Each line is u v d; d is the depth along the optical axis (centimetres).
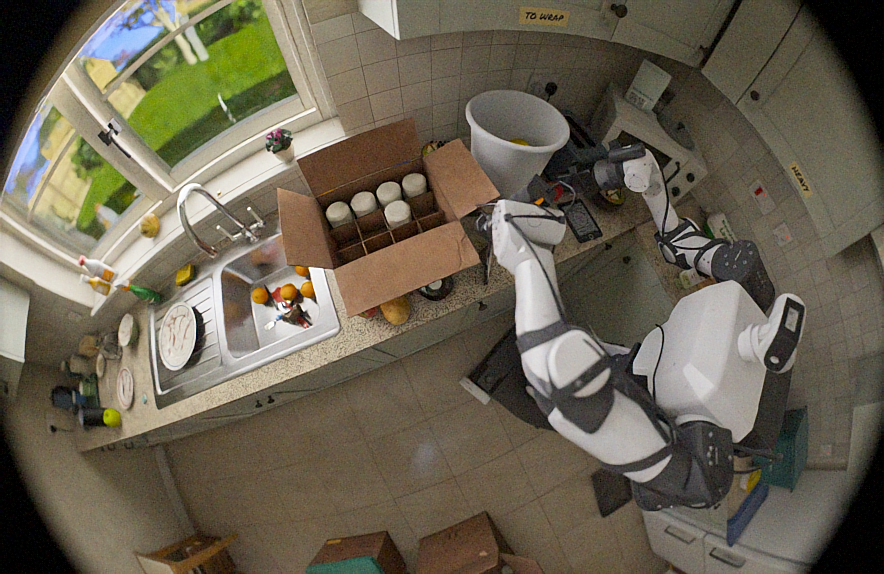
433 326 97.6
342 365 89.8
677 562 65.9
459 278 75.0
